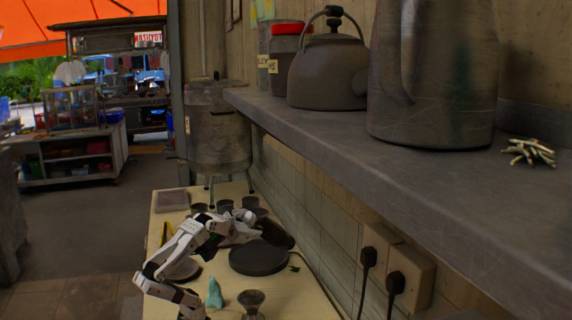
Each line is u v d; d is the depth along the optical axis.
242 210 0.806
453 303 0.466
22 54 6.351
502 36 0.347
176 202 1.429
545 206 0.167
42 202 3.582
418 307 0.511
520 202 0.174
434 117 0.270
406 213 0.199
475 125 0.271
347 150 0.280
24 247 2.619
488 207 0.169
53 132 3.841
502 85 0.359
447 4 0.249
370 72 0.315
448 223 0.165
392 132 0.294
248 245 1.109
